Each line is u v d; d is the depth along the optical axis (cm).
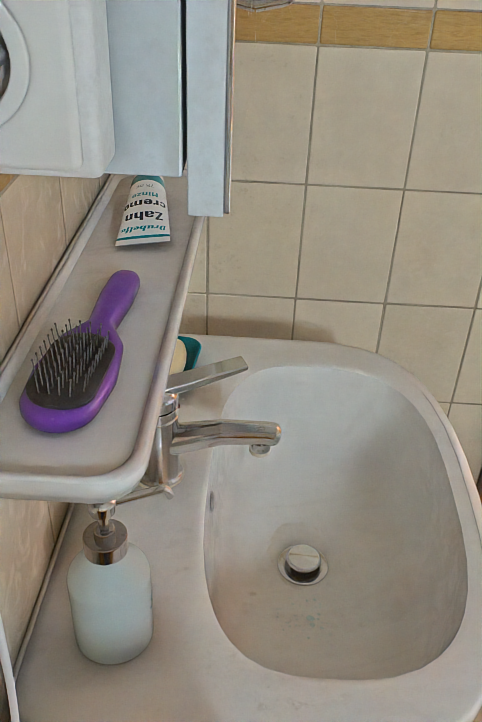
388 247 116.9
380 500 96.9
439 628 75.4
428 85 102.7
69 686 60.2
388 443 99.3
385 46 100.1
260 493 98.2
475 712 60.2
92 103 26.4
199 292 123.7
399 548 89.9
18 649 62.4
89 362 52.2
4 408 50.8
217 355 101.8
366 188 111.7
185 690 60.3
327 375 101.2
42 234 62.6
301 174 110.9
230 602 82.7
